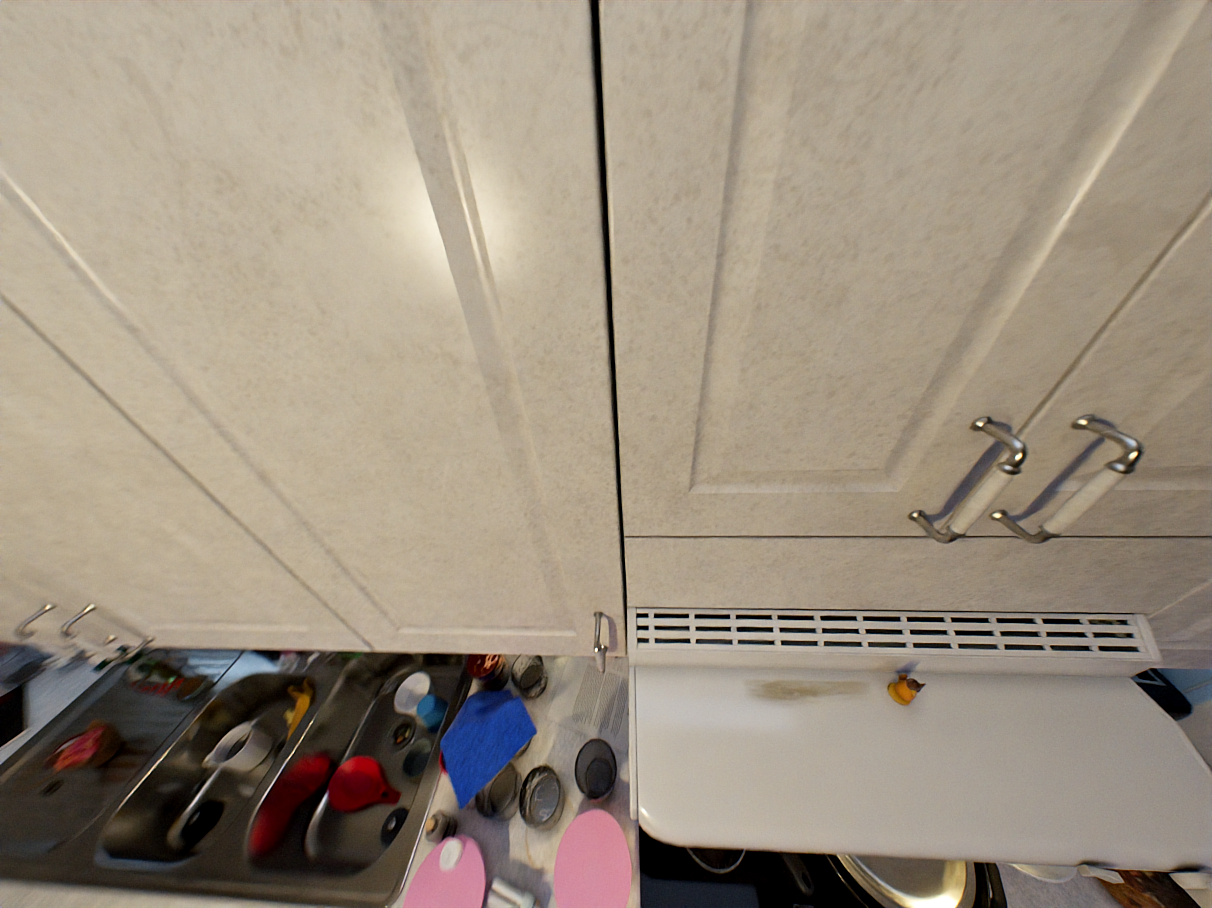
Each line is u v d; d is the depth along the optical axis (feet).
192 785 2.609
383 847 2.403
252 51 0.447
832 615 1.236
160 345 0.721
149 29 0.438
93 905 1.918
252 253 0.595
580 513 0.971
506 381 0.743
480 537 1.055
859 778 1.069
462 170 0.525
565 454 0.843
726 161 0.498
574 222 0.550
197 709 2.708
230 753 2.741
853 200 0.519
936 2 0.402
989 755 1.085
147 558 1.201
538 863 1.974
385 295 0.630
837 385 0.704
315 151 0.508
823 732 1.142
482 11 0.420
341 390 0.757
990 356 0.655
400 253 0.587
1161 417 0.718
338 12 0.424
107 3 0.425
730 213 0.546
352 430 0.823
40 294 0.651
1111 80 0.439
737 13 0.414
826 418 0.752
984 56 0.426
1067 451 0.778
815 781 1.070
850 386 0.704
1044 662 1.169
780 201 0.524
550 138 0.490
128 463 0.919
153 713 2.724
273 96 0.473
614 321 0.646
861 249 0.558
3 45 0.450
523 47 0.437
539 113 0.474
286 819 2.371
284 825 2.349
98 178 0.537
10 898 1.951
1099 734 1.099
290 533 1.080
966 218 0.527
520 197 0.533
